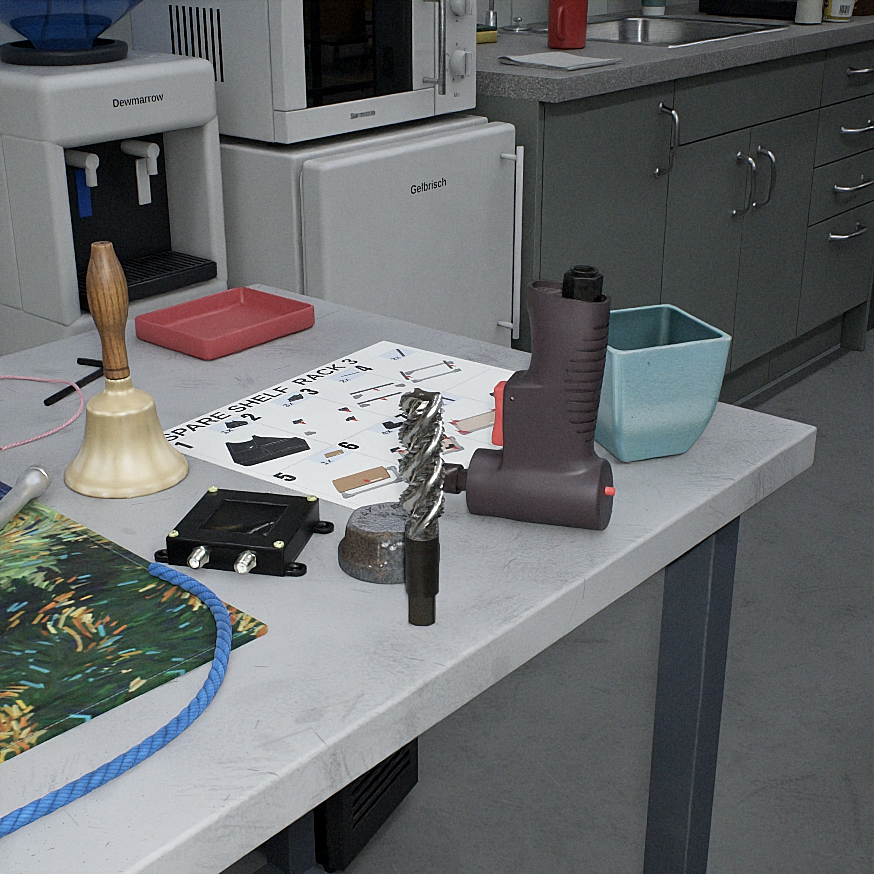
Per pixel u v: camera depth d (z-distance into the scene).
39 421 0.997
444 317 2.293
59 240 1.869
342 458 0.930
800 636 2.350
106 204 2.038
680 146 2.736
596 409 0.798
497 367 1.104
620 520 0.840
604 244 2.604
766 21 3.231
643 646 2.320
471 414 1.007
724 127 2.855
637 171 2.631
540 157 2.372
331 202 2.013
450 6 2.233
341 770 0.636
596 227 2.567
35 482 0.855
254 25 2.001
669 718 1.070
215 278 2.110
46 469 0.869
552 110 2.365
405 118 2.218
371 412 1.011
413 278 2.204
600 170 2.529
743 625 2.385
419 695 0.671
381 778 1.815
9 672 0.675
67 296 1.901
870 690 2.193
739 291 3.099
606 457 0.932
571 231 2.505
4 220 1.937
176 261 2.080
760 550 2.653
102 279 0.844
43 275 1.914
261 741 0.624
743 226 3.034
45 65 1.903
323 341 1.170
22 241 1.923
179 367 1.107
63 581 0.762
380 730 0.653
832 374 3.602
